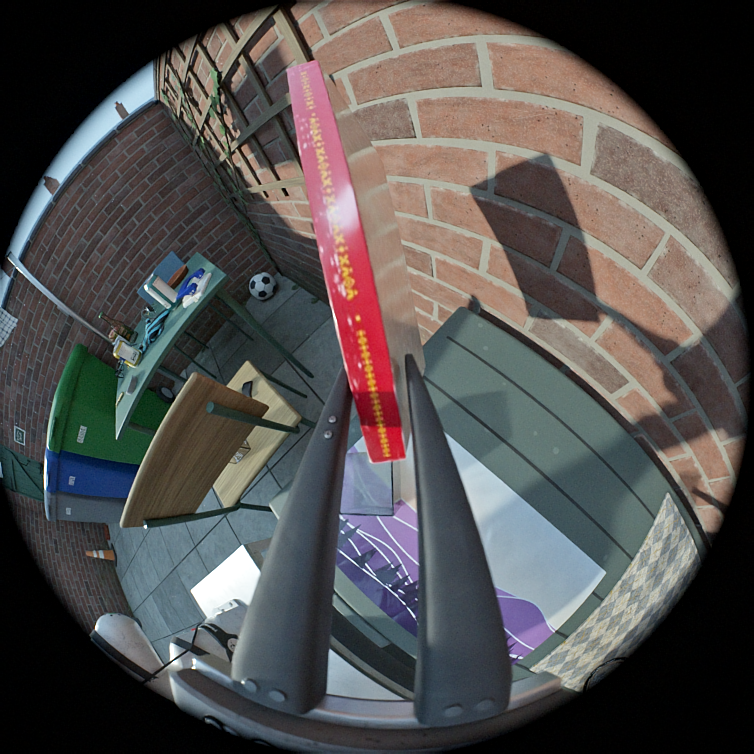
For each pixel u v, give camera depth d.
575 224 0.146
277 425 0.461
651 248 0.076
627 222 0.086
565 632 0.097
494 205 0.216
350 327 0.079
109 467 0.793
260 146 0.388
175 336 0.495
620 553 0.129
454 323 0.396
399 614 0.212
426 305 0.569
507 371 0.332
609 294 0.165
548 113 0.062
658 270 0.081
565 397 0.283
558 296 0.244
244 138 0.347
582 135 0.057
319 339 1.272
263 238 1.221
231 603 0.306
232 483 0.542
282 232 0.891
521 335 0.371
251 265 1.546
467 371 0.352
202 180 0.836
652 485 0.148
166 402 1.362
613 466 0.205
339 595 0.251
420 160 0.229
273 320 1.472
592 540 0.170
